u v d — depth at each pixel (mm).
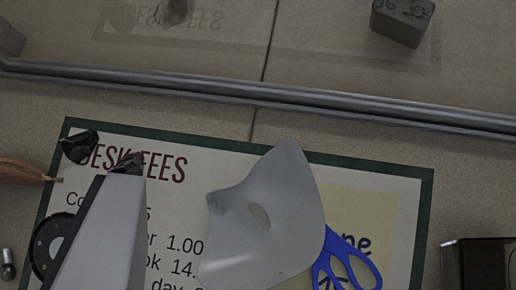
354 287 483
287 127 558
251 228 521
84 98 611
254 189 520
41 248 537
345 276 496
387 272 491
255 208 533
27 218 569
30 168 542
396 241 500
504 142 515
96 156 581
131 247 53
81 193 569
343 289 485
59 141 558
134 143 579
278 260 491
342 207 520
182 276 520
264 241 513
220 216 529
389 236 502
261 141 557
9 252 549
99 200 59
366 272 494
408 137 534
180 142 571
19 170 520
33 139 604
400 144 533
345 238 509
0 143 610
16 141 607
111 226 55
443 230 496
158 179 560
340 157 538
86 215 56
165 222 542
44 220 550
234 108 575
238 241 522
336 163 536
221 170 553
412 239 498
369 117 536
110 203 59
